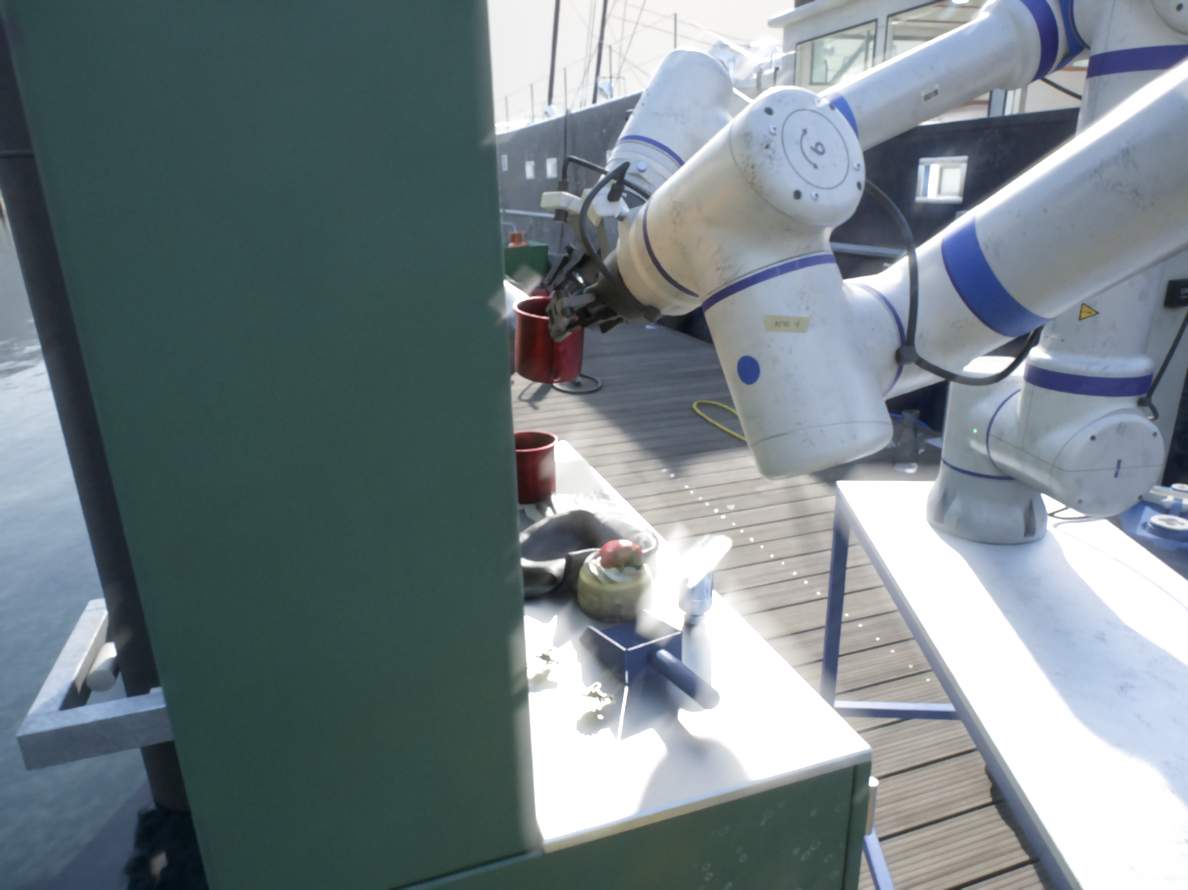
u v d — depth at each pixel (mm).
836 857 620
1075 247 497
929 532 1353
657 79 922
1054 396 1098
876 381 543
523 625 468
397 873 490
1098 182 477
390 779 468
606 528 882
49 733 2100
